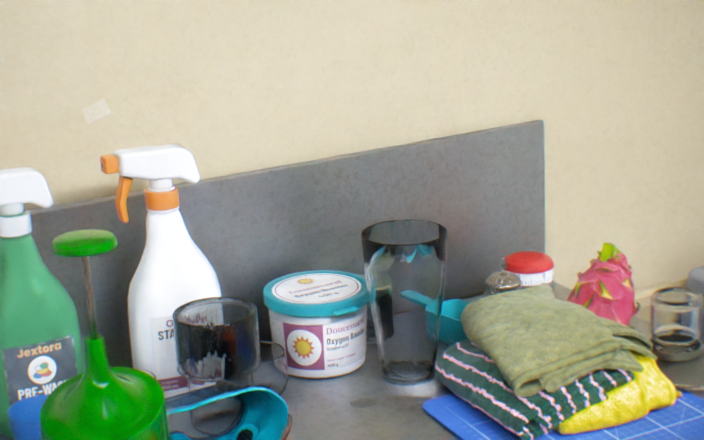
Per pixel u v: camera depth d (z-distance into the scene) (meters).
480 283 1.564
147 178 1.254
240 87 1.379
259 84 1.389
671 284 1.718
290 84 1.407
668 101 1.673
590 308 1.344
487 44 1.520
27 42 1.261
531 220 1.583
